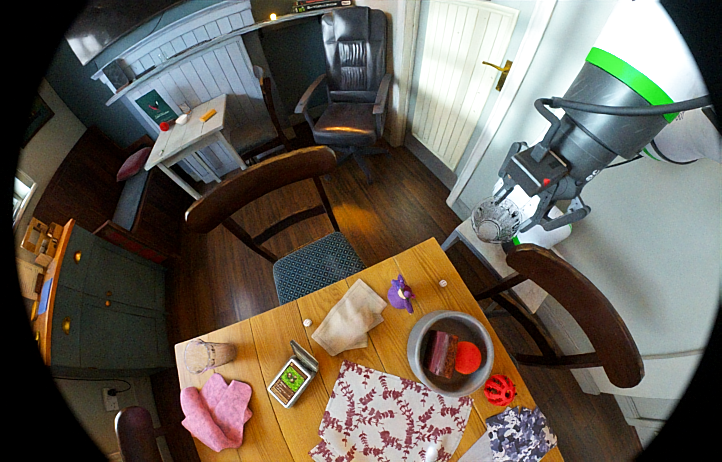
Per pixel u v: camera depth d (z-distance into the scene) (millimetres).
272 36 1341
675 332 250
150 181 1203
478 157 1008
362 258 1285
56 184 493
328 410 321
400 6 871
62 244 407
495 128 824
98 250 653
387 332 408
